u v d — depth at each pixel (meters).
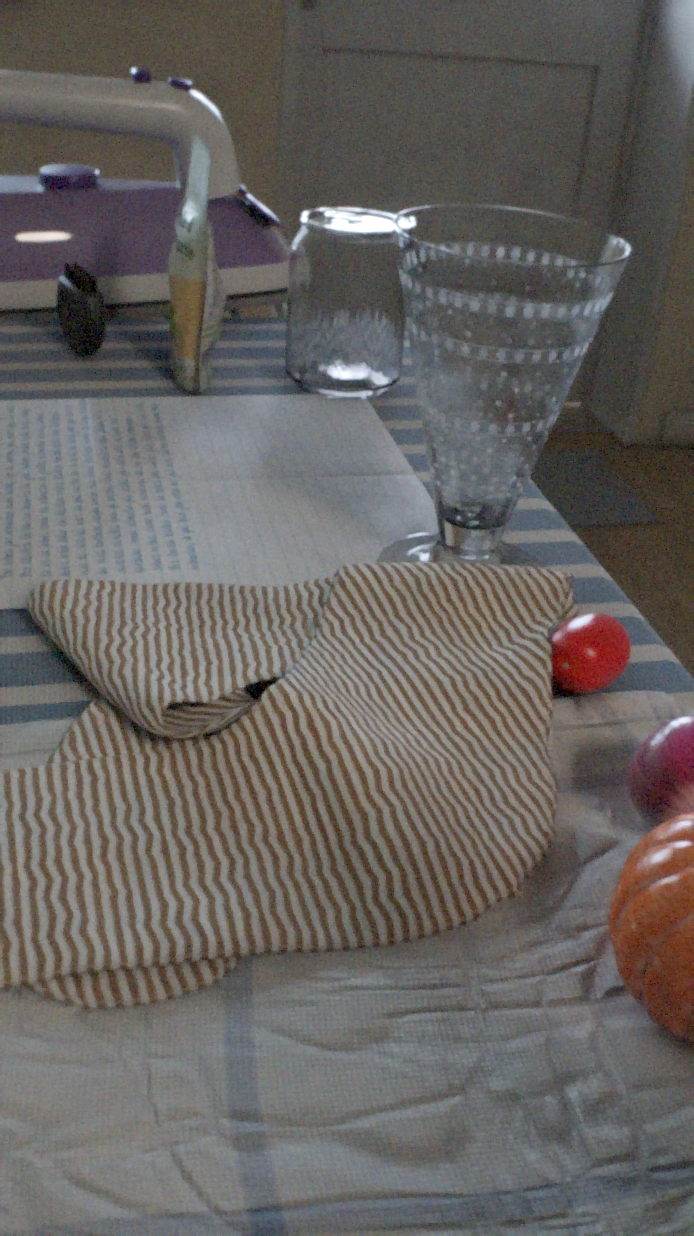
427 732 0.395
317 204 2.808
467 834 0.355
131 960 0.308
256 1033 0.297
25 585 0.469
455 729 0.398
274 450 0.595
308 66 2.627
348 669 0.416
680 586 2.410
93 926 0.315
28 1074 0.281
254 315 2.635
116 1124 0.271
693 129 2.629
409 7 2.607
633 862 0.306
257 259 0.828
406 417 0.648
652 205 2.792
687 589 2.402
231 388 0.666
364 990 0.311
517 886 0.343
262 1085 0.284
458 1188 0.264
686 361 2.935
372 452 0.602
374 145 2.765
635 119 2.821
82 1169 0.261
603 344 3.094
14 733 0.391
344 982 0.313
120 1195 0.256
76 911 0.320
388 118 2.739
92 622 0.421
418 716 0.402
